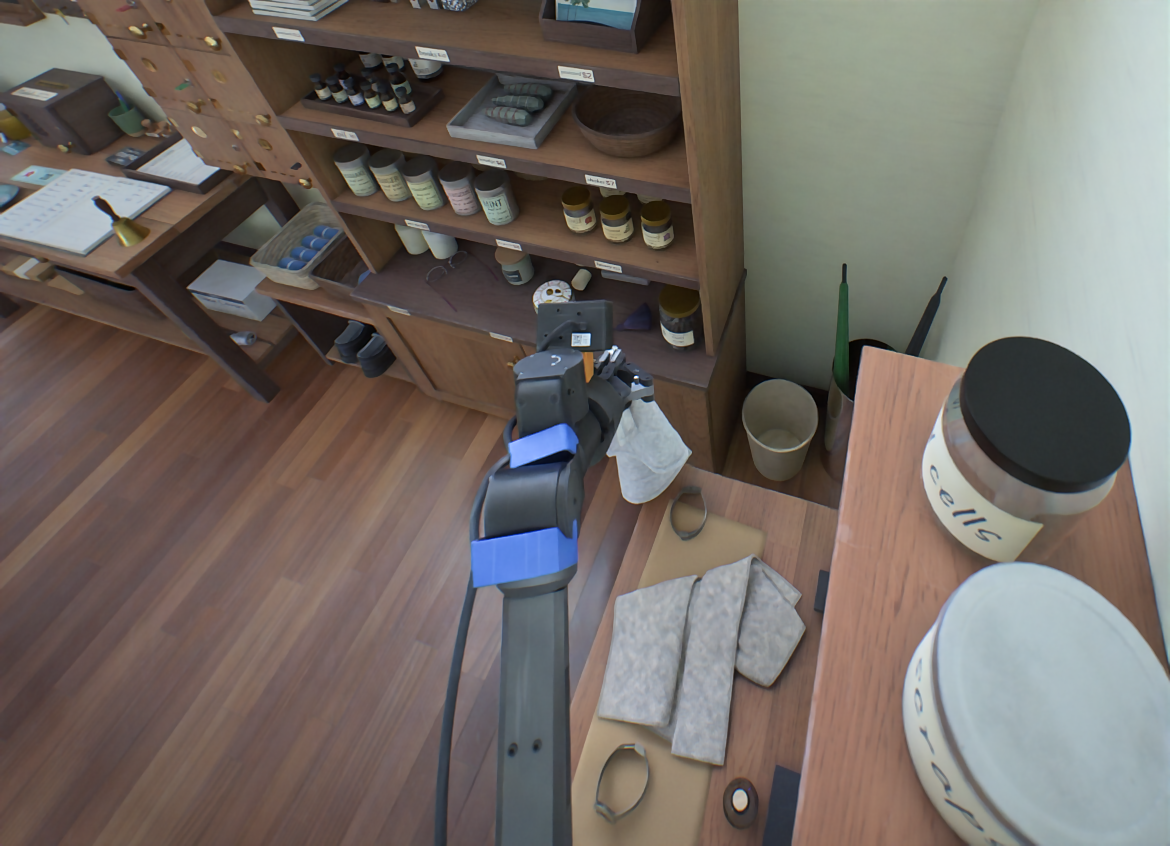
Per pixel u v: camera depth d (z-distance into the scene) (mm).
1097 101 650
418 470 1910
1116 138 582
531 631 411
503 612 420
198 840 1334
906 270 1503
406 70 1472
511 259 1591
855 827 320
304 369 2192
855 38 1142
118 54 1461
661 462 816
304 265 1914
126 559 1754
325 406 2082
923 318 1382
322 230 2016
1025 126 955
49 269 2335
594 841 700
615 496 1831
